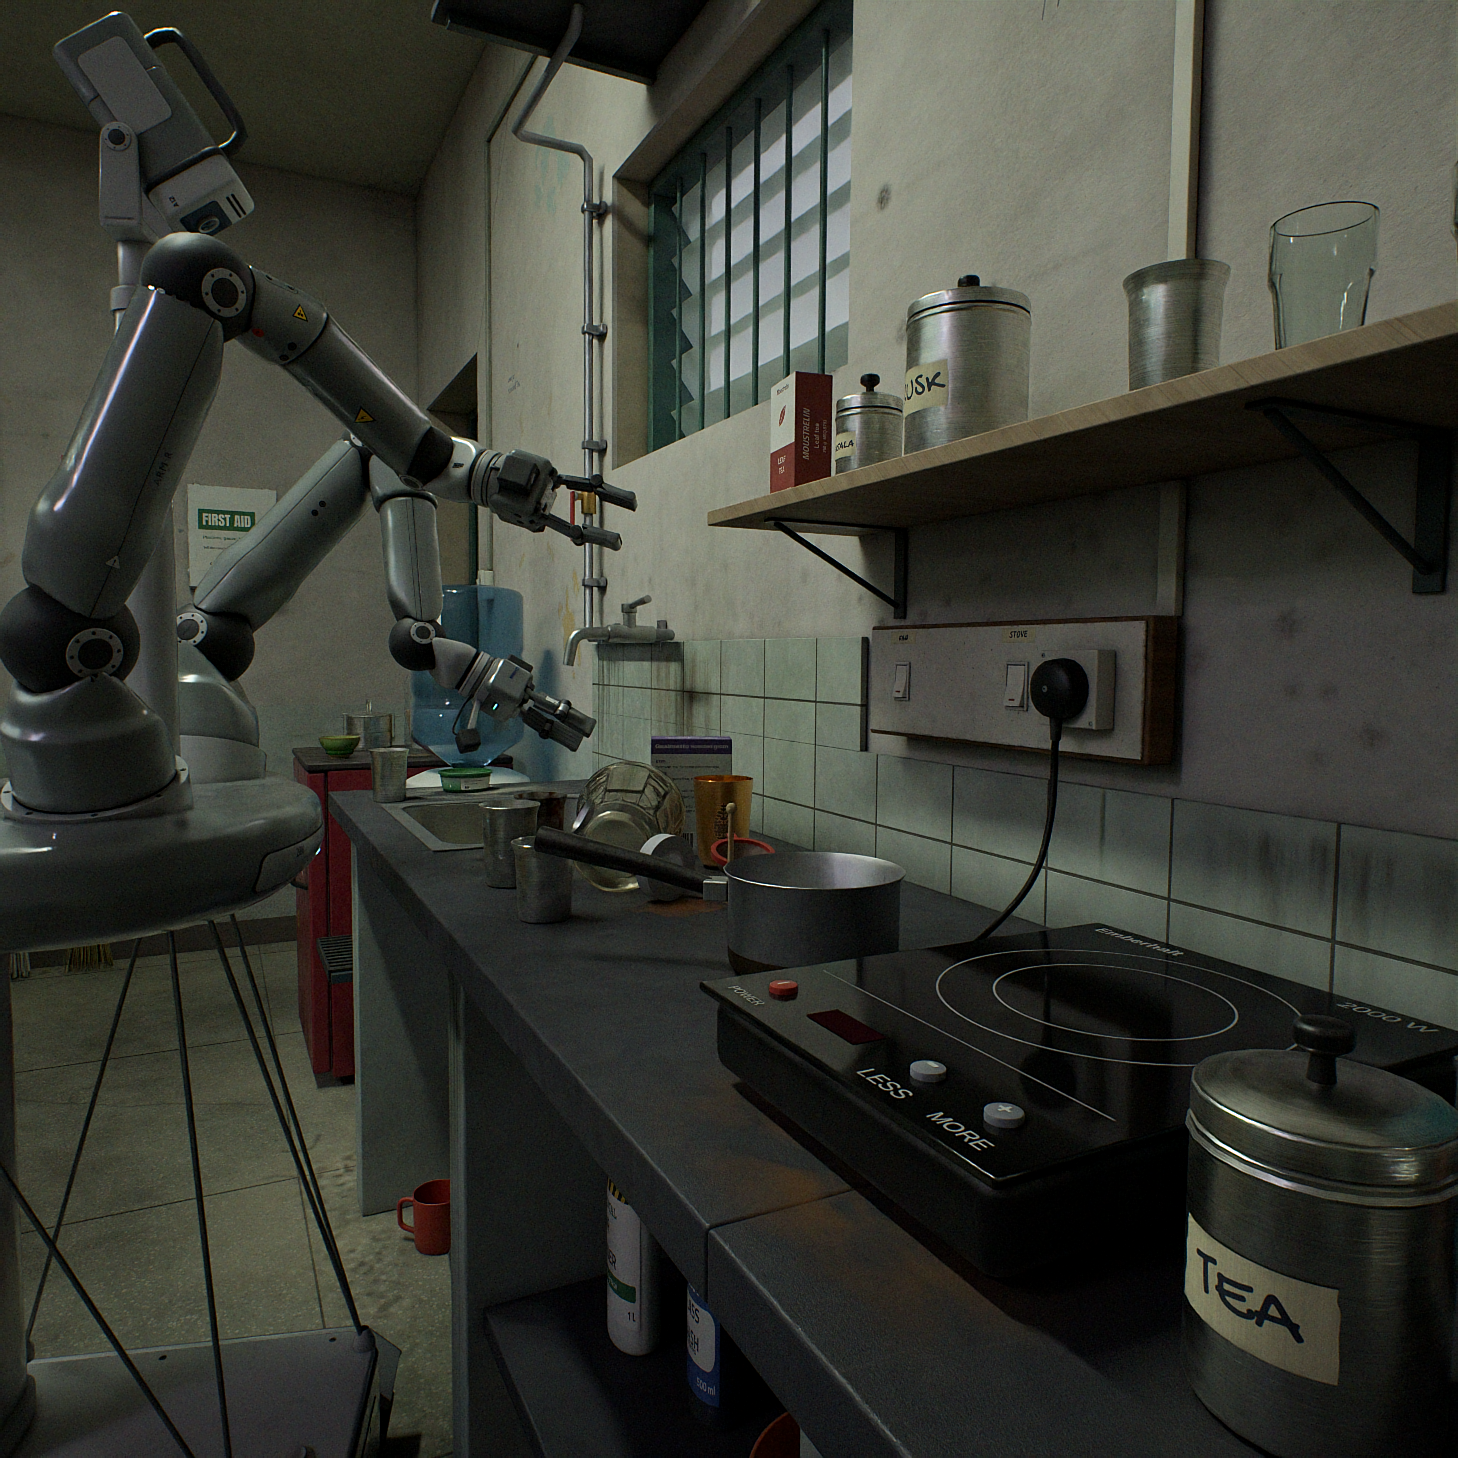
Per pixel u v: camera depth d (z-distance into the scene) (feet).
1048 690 3.016
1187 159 2.869
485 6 5.653
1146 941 2.495
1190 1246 1.247
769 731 5.106
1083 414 2.344
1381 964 2.449
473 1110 3.838
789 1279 1.474
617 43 5.986
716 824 4.271
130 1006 10.630
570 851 3.011
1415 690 2.403
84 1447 3.777
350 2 9.284
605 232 7.111
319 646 13.039
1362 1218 1.089
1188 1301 1.256
